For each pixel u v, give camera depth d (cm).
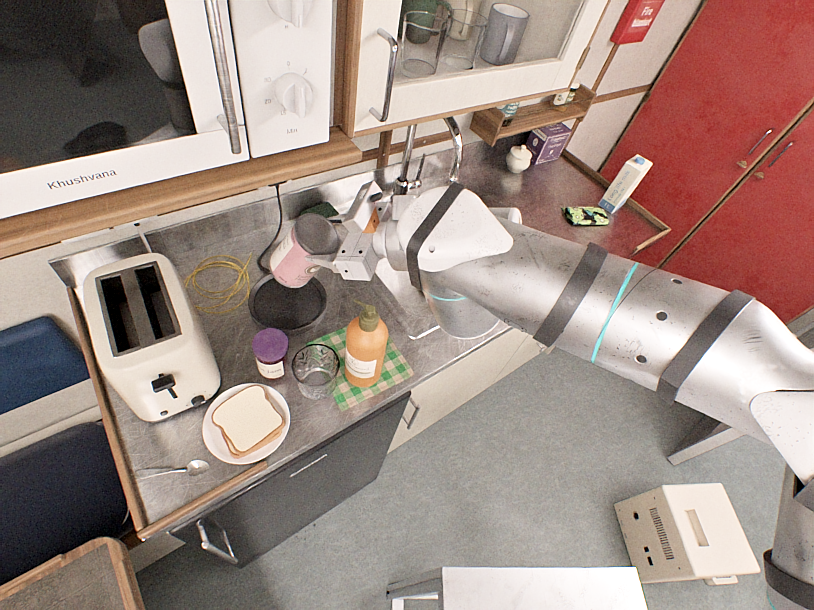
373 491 159.8
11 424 110.8
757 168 163.9
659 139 190.4
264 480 80.2
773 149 157.4
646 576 149.6
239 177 51.7
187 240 100.6
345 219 59.1
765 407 28.8
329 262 64.3
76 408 121.5
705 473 186.8
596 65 150.3
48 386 102.1
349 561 144.3
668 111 182.8
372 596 139.0
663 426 198.6
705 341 30.5
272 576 137.9
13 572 92.1
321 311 96.1
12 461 105.8
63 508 101.6
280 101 47.0
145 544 118.4
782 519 36.3
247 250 106.4
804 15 136.4
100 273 72.9
